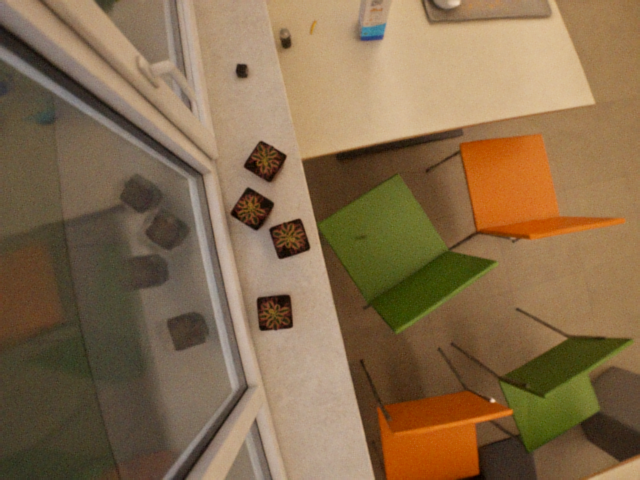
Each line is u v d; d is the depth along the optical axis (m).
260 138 0.984
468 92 1.162
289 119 0.989
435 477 1.330
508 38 1.179
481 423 1.792
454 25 1.182
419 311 1.036
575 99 1.163
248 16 1.014
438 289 1.100
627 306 1.838
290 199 0.971
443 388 1.808
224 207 0.970
